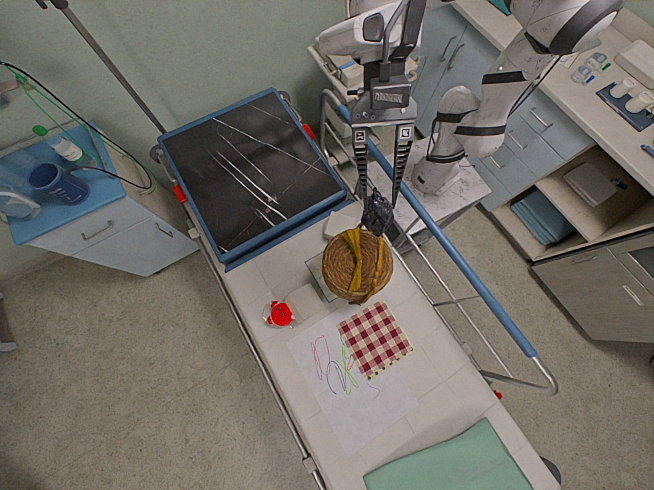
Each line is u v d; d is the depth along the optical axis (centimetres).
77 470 146.6
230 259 101.7
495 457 76.0
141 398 157.6
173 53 116.0
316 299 89.7
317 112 197.9
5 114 103.1
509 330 70.6
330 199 108.0
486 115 72.1
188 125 116.8
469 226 195.5
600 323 155.1
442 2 32.4
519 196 190.5
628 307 137.0
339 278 79.5
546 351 170.9
